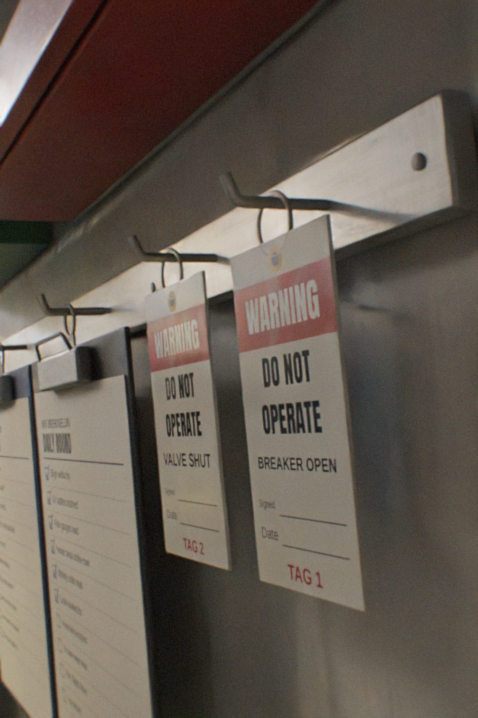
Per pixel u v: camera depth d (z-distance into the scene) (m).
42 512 0.656
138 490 0.449
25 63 0.377
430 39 0.285
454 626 0.291
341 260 0.340
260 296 0.316
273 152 0.384
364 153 0.294
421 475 0.302
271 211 0.355
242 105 0.408
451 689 0.294
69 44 0.344
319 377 0.283
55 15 0.330
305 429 0.293
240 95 0.409
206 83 0.398
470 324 0.275
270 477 0.317
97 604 0.524
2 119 0.426
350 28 0.325
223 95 0.425
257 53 0.369
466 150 0.259
